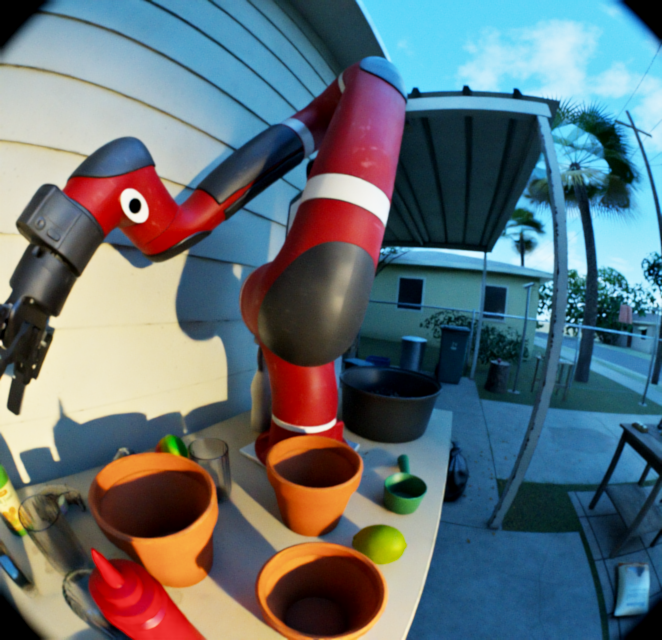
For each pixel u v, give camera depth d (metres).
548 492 1.113
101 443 0.334
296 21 0.558
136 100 0.284
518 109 0.808
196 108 0.412
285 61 0.599
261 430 0.584
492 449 1.810
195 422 0.561
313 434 0.457
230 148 0.543
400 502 0.338
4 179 0.113
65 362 0.280
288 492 0.269
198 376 0.565
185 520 0.245
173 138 0.395
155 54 0.258
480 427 2.253
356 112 0.245
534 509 1.001
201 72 0.376
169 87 0.331
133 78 0.249
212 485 0.225
